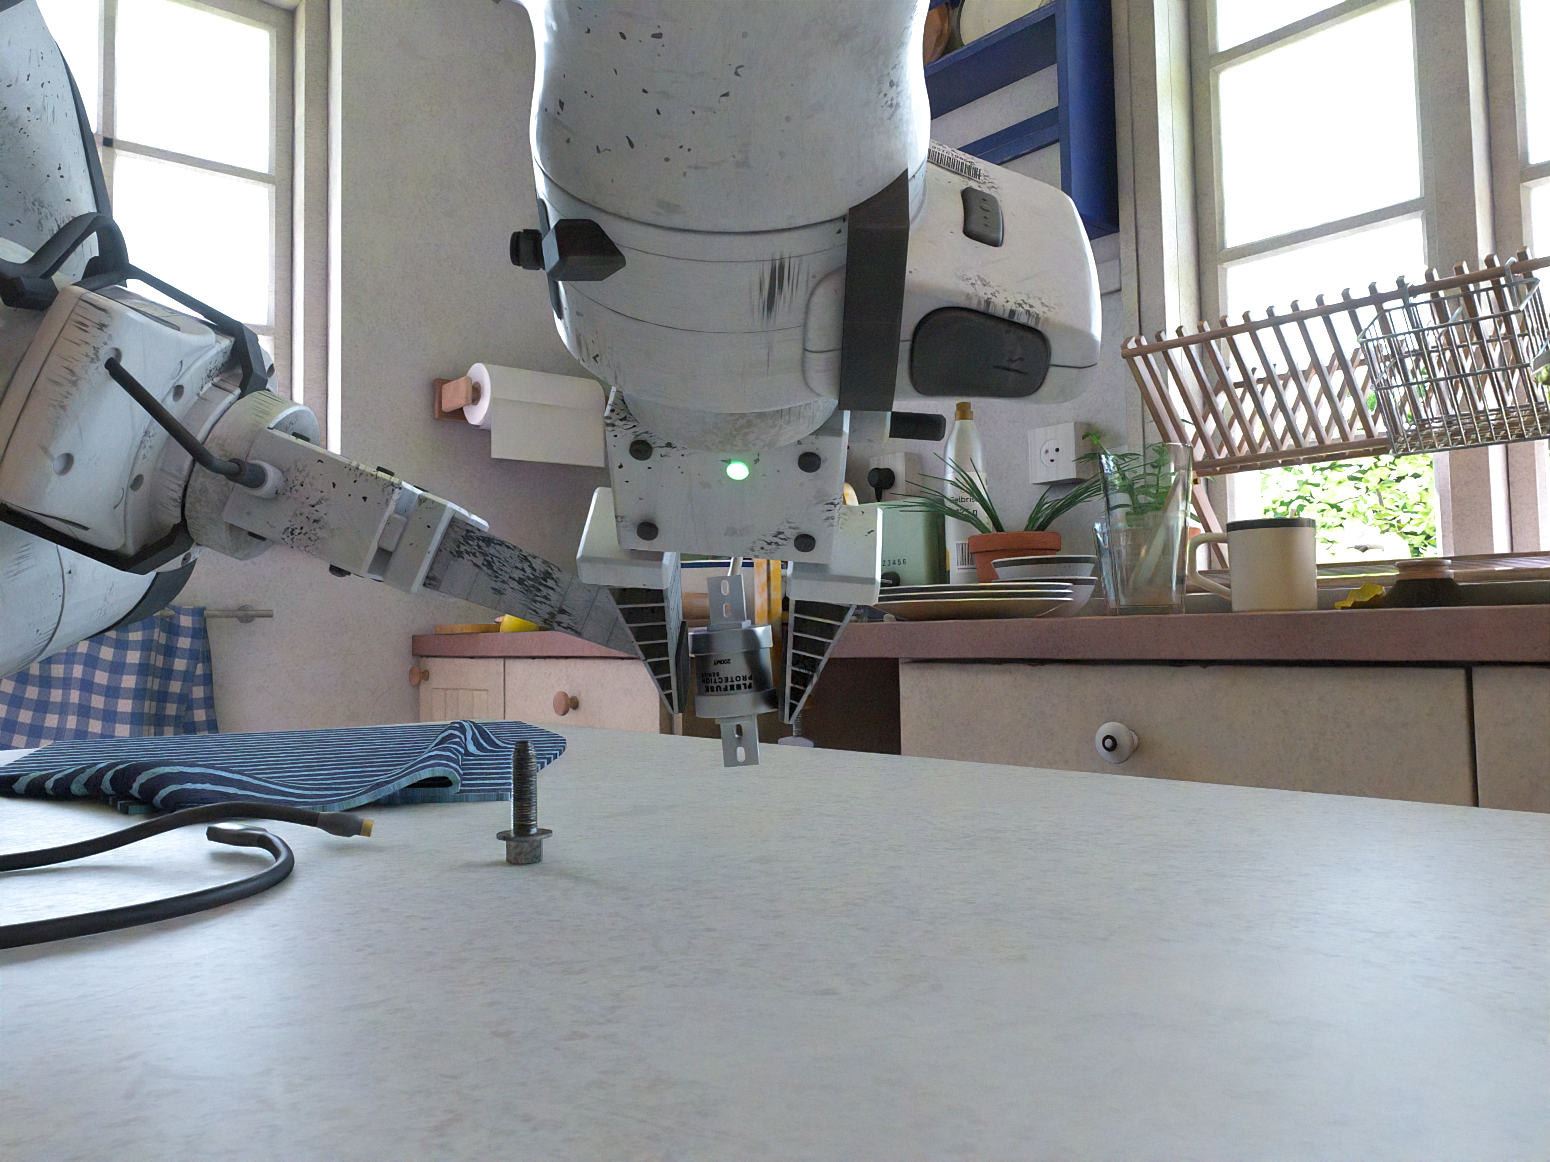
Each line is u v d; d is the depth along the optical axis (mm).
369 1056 240
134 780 598
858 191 232
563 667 1608
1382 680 792
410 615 1966
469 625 1771
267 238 1967
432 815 567
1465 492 1336
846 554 346
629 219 233
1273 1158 187
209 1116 211
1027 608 1136
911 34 225
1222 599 1134
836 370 257
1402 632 772
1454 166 1353
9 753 941
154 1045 249
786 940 324
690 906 367
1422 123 1430
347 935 339
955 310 250
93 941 337
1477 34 1370
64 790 636
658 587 349
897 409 2027
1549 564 1132
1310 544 986
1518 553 996
